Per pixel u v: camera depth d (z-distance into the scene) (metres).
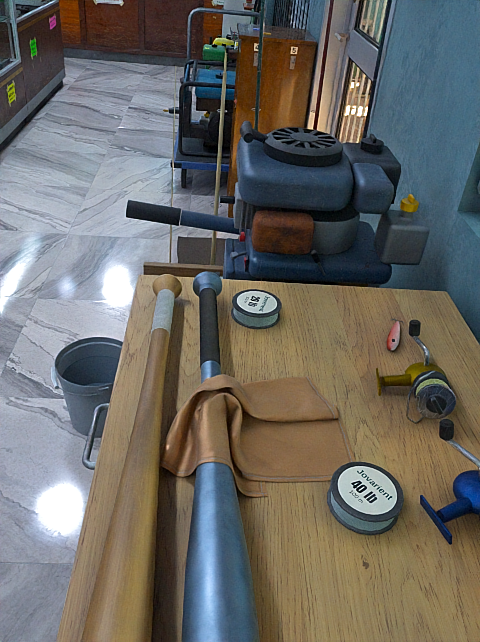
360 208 1.035
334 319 0.929
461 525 0.621
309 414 0.729
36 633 1.302
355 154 1.142
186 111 3.262
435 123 1.213
